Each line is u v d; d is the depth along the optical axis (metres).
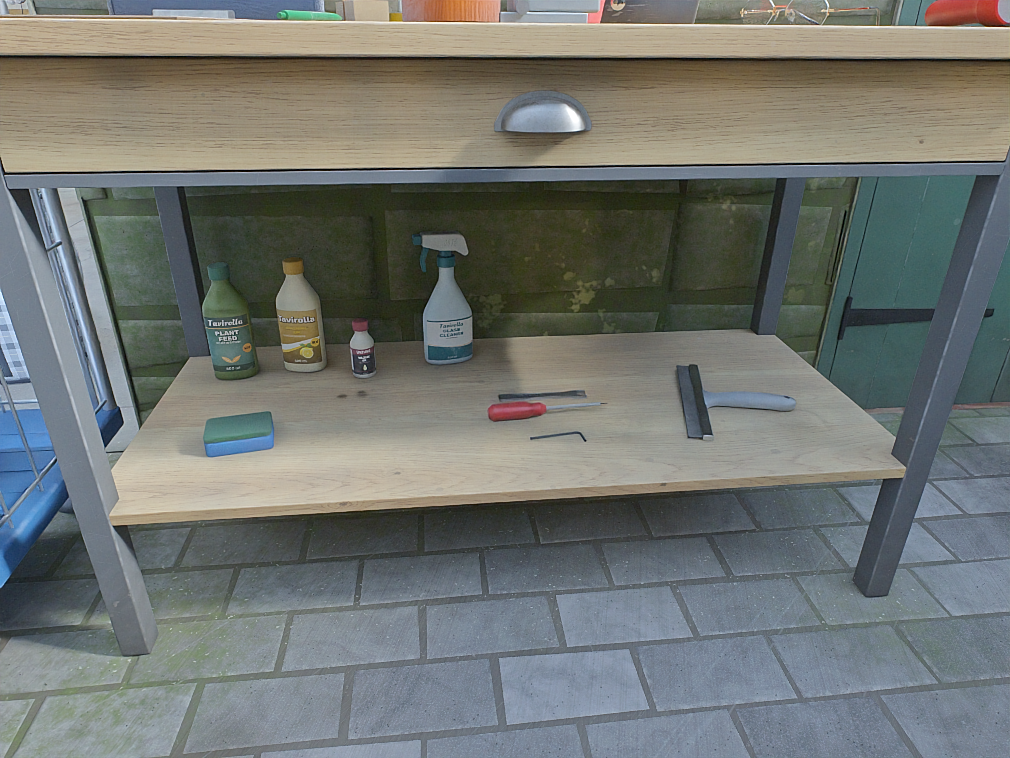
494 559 1.181
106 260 1.304
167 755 0.859
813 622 1.060
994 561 1.184
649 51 0.675
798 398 1.182
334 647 1.010
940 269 1.500
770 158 0.770
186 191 1.262
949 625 1.055
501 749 0.868
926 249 1.475
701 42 0.676
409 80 0.694
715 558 1.189
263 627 1.042
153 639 1.006
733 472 0.981
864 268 1.477
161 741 0.875
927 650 1.011
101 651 1.001
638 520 1.280
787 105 0.746
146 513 0.890
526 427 1.089
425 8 0.712
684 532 1.248
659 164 0.760
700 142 0.753
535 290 1.423
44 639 1.020
